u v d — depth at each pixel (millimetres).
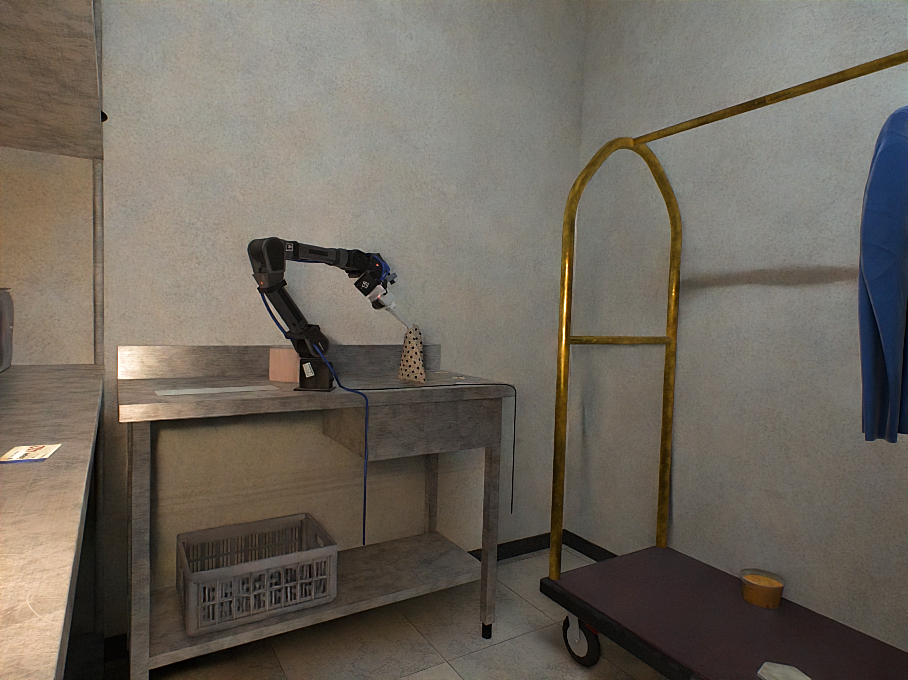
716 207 1960
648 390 2210
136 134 1629
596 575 1796
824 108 1666
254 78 1788
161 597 1618
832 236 1646
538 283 2452
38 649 273
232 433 1819
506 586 2192
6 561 364
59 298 1558
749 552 1863
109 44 1583
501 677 1641
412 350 1685
